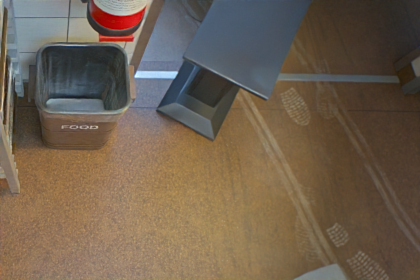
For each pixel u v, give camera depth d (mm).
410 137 1556
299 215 1460
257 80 1195
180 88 1620
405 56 1616
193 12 1811
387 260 1385
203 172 1534
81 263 1427
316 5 1809
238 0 1327
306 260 1399
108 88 1511
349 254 1400
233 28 1286
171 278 1397
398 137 1558
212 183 1517
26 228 1479
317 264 1393
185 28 1780
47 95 1593
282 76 1675
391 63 1685
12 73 1369
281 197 1487
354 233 1427
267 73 1210
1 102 967
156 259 1422
